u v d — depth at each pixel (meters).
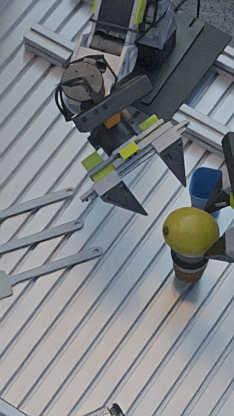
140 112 2.135
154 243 2.013
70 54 2.144
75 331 1.954
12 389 1.897
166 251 2.006
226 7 3.331
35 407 1.883
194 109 2.088
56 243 2.015
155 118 1.776
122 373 1.908
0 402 0.941
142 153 1.752
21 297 1.983
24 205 2.039
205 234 1.705
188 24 2.153
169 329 1.942
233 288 1.974
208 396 1.889
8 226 2.030
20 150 2.099
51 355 1.923
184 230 1.696
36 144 2.114
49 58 2.173
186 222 1.700
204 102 2.142
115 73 1.736
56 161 2.088
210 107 2.137
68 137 2.124
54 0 2.249
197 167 2.094
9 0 2.250
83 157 2.091
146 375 1.906
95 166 1.743
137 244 2.015
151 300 1.977
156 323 1.947
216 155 2.091
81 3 2.260
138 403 1.897
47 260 2.008
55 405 1.884
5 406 0.940
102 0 1.772
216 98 2.146
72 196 2.069
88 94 1.682
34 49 2.180
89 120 1.667
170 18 2.058
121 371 1.909
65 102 1.734
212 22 3.307
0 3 2.247
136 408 1.881
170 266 1.994
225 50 2.145
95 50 1.750
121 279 1.983
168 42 2.077
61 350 1.939
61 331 1.941
